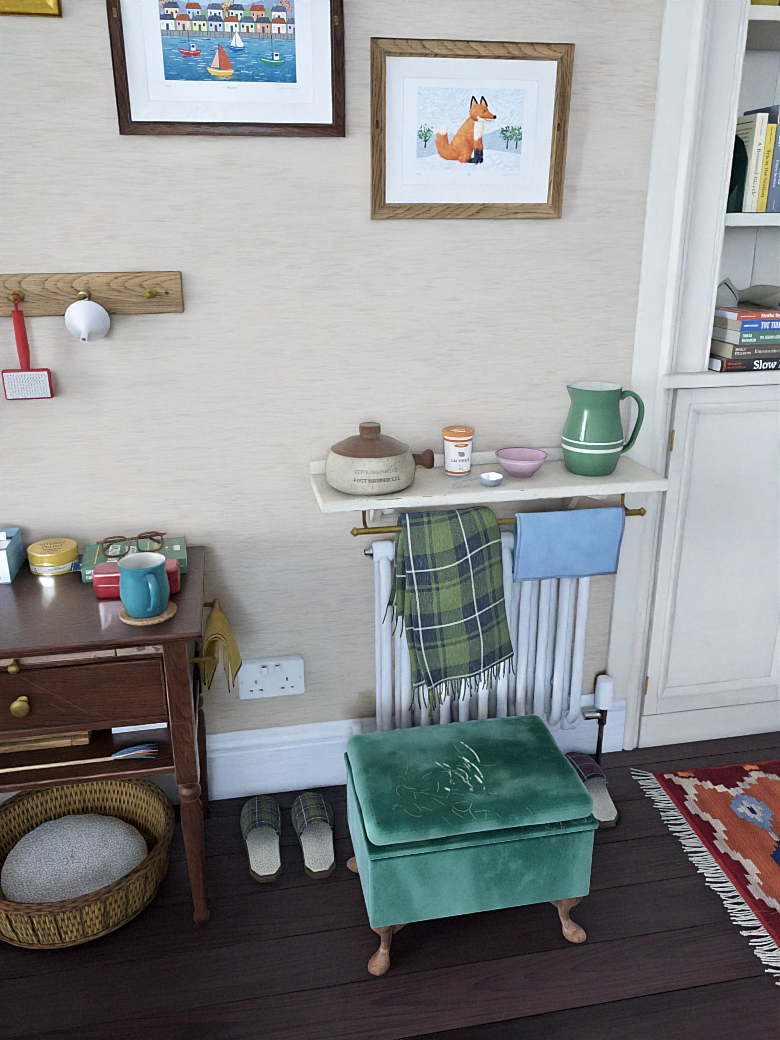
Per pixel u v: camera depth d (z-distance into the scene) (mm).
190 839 1611
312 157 1656
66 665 1460
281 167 1651
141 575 1453
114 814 1949
